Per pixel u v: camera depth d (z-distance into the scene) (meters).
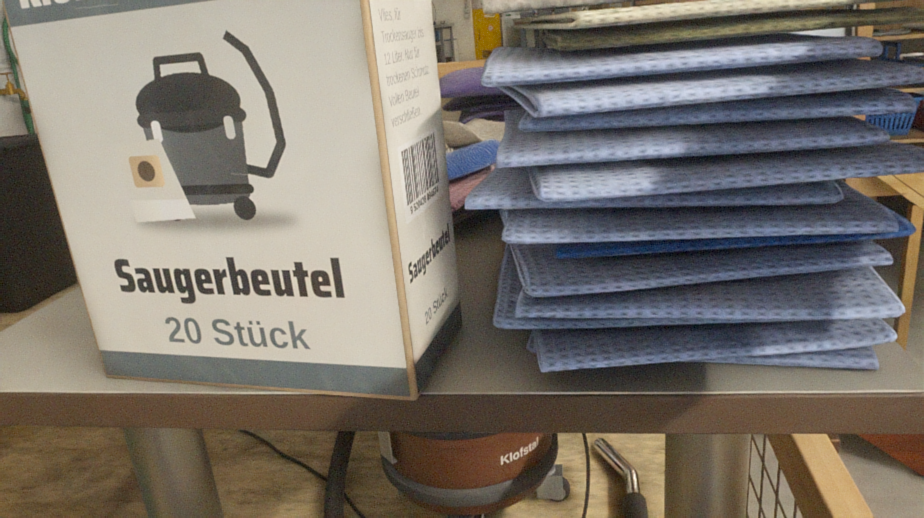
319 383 0.389
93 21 0.351
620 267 0.367
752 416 0.356
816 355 0.367
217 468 1.545
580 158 0.339
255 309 0.384
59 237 2.818
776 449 0.750
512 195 0.373
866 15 0.334
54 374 0.448
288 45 0.327
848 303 0.332
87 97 0.368
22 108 2.988
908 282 3.748
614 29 0.413
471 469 1.166
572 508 1.316
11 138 2.710
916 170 0.315
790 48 0.323
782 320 0.363
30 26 0.363
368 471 1.486
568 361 0.361
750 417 0.357
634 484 1.309
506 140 0.377
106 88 0.363
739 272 0.353
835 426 0.351
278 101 0.338
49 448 1.683
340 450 1.471
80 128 0.376
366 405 0.390
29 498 1.494
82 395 0.421
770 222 0.333
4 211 2.538
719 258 0.364
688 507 0.502
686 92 0.315
